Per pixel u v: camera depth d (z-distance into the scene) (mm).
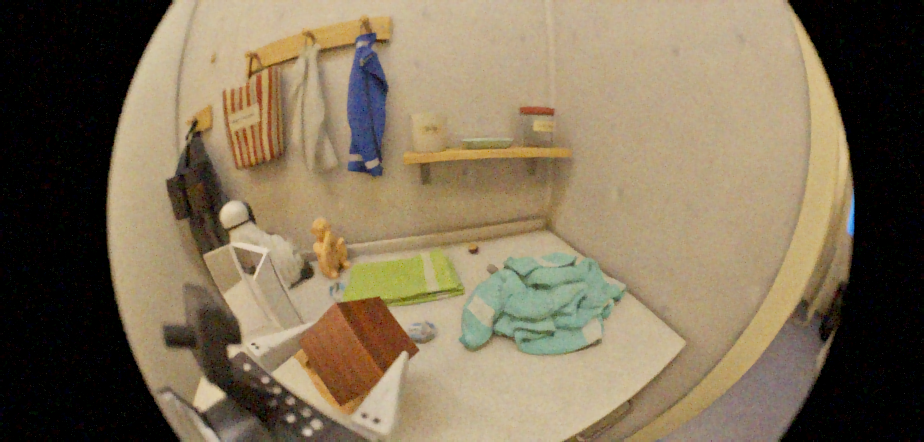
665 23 202
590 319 326
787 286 76
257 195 421
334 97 422
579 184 559
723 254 206
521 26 483
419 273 466
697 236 257
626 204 415
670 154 292
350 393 116
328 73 392
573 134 546
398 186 558
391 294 396
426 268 488
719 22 103
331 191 502
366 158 444
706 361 201
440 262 510
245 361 71
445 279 448
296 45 315
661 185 323
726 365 151
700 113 214
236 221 281
